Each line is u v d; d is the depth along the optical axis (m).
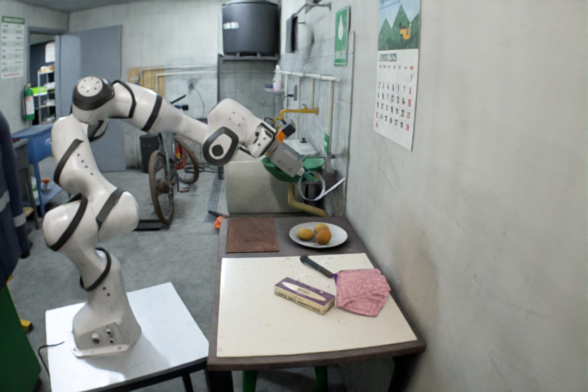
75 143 0.773
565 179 0.408
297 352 0.798
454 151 0.714
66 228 0.689
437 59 0.747
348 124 1.471
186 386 1.293
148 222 3.213
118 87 0.899
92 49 4.140
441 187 0.776
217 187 4.224
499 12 0.503
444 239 0.765
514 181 0.526
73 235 0.704
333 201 1.765
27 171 2.734
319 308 0.930
